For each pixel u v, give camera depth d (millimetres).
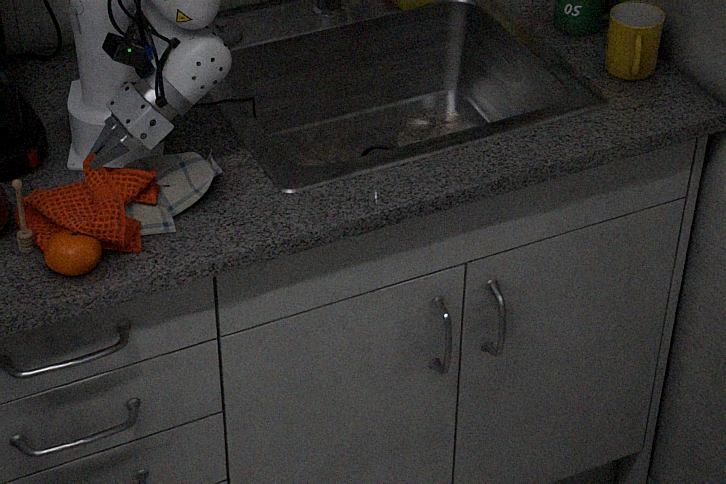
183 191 1990
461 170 2079
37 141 2056
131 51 1838
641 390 2575
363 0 2457
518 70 2372
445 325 2196
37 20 2291
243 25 2387
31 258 1913
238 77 2360
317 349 2157
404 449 2379
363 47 2438
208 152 2107
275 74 2389
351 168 2075
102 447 2077
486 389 2385
